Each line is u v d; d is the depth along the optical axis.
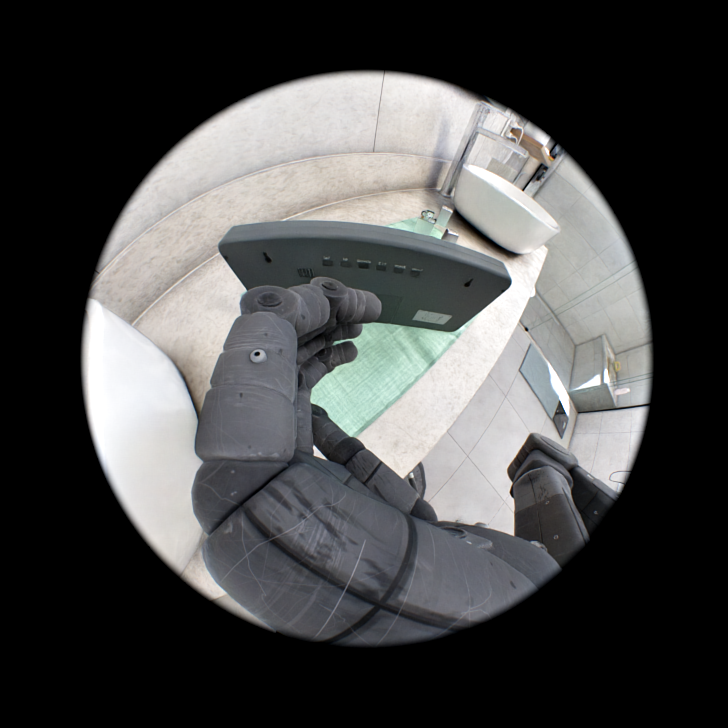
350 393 0.173
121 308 0.124
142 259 0.117
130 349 0.061
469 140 0.220
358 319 0.055
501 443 0.948
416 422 0.172
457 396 0.186
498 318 0.238
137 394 0.056
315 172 0.211
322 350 0.098
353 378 0.178
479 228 0.296
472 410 1.004
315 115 0.125
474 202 0.254
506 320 0.241
